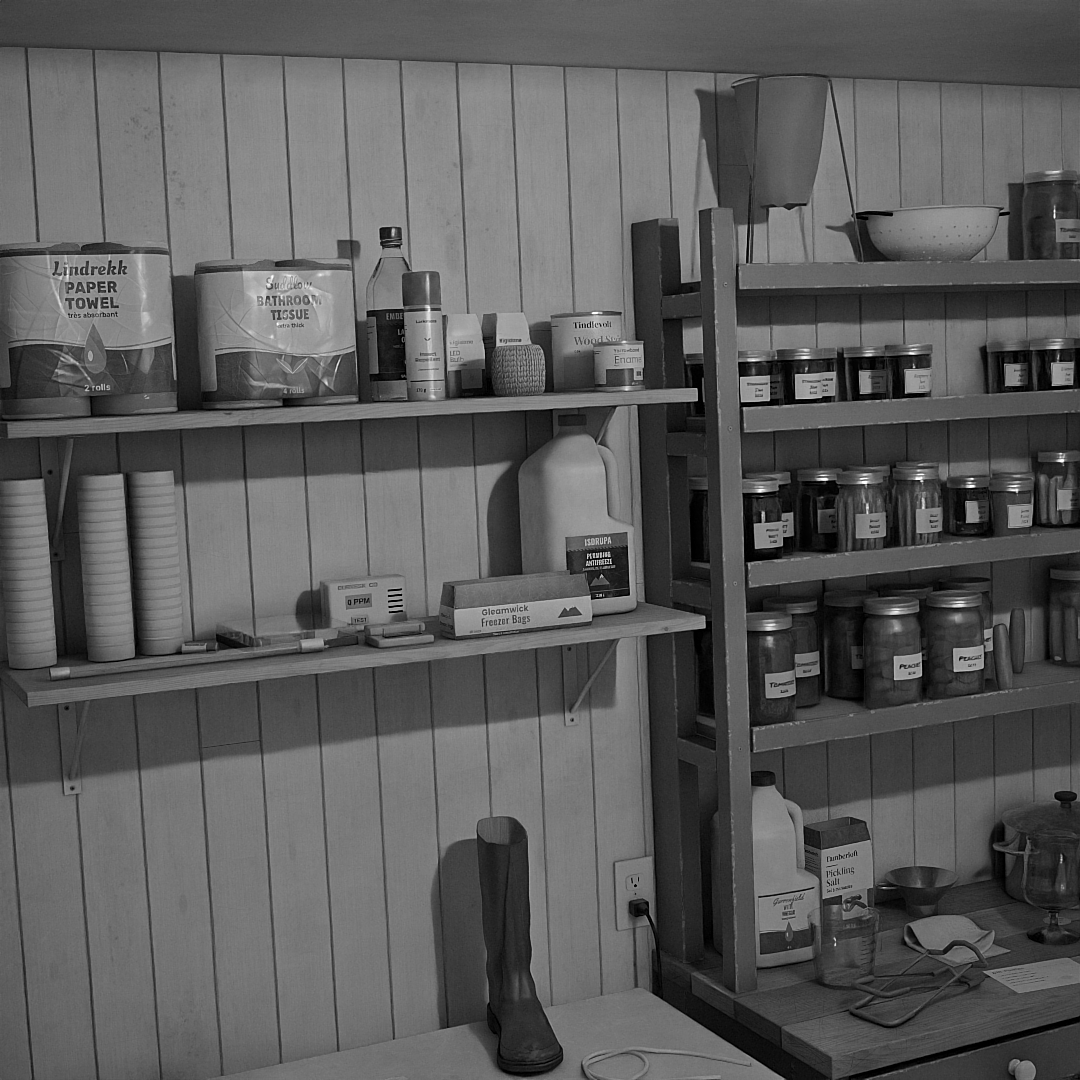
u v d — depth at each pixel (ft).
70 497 7.792
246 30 7.428
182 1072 8.200
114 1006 8.037
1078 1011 8.325
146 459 7.926
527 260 8.667
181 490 8.005
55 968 7.909
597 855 9.078
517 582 7.873
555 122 8.679
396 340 7.921
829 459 9.522
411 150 8.365
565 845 8.990
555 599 7.944
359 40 7.765
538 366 7.858
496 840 8.551
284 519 8.224
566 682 8.910
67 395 7.186
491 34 7.760
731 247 8.217
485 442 8.639
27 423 6.800
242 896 8.265
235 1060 8.307
